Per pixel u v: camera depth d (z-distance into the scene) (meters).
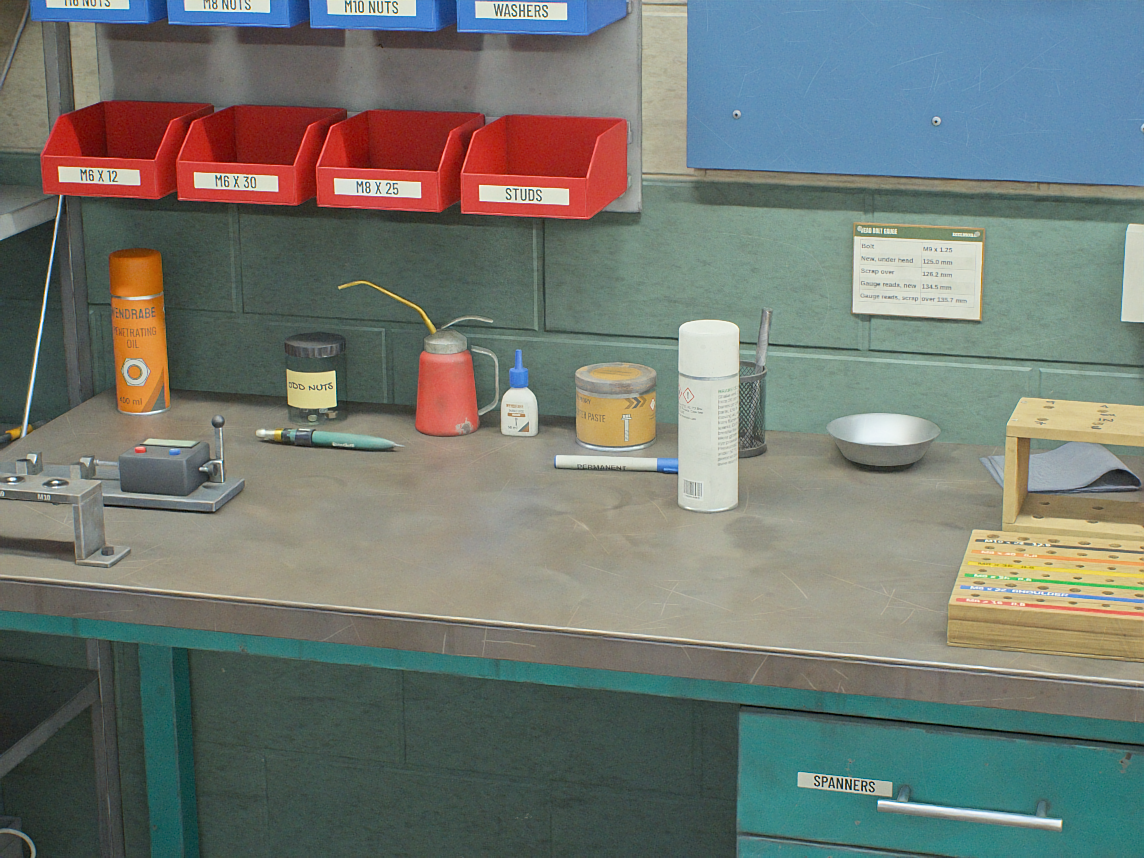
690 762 3.058
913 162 2.739
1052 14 2.652
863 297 2.825
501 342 2.972
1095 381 2.781
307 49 2.924
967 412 2.833
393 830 3.206
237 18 2.742
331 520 2.589
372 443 2.827
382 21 2.694
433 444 2.859
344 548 2.501
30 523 2.590
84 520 2.449
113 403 3.047
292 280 3.027
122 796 3.311
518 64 2.855
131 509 2.633
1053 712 2.165
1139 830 2.214
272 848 3.267
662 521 2.575
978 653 2.202
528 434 2.884
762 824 2.319
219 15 2.747
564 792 3.119
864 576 2.403
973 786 2.248
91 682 3.209
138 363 2.971
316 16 2.714
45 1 2.802
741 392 2.903
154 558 2.476
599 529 2.552
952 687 2.185
